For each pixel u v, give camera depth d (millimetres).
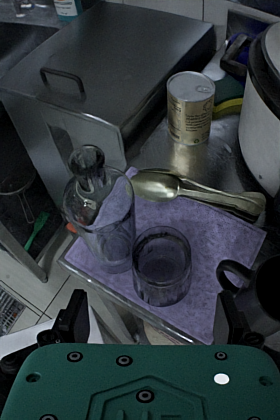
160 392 103
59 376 111
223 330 167
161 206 545
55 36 717
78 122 608
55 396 101
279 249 491
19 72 664
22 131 784
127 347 125
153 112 632
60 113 616
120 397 101
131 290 491
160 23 692
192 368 111
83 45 679
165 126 624
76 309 176
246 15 635
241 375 106
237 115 619
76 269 519
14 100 671
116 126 551
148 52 638
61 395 102
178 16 703
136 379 108
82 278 516
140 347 125
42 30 898
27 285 1437
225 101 613
